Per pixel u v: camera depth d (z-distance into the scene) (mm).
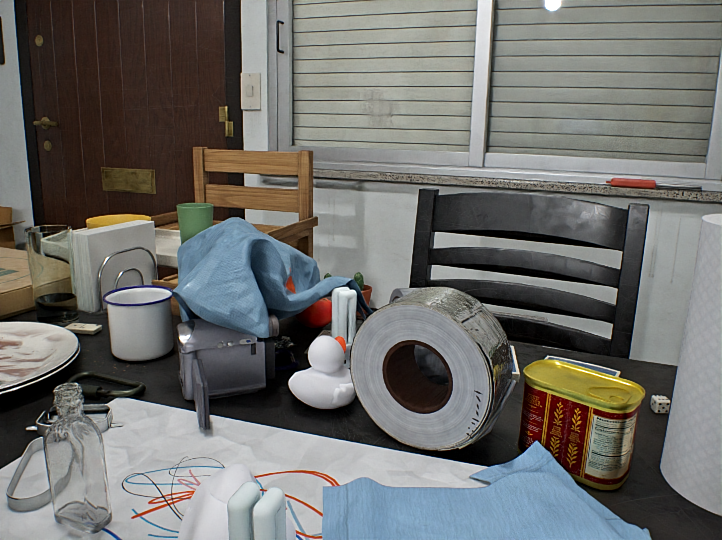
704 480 464
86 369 714
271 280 659
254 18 1896
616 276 1068
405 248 1880
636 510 466
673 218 1573
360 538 405
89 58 2179
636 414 487
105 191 2290
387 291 1936
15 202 2494
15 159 2439
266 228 1575
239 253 619
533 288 1136
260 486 487
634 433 494
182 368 633
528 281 1758
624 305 1059
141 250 995
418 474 509
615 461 484
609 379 523
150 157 2175
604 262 1665
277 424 596
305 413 620
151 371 714
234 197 1588
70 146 2308
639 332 1671
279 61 1913
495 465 518
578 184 1629
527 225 1135
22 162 2427
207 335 628
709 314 451
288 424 596
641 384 703
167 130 2118
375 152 1861
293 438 564
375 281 1944
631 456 502
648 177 1563
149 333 732
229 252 627
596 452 487
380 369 558
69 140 2303
